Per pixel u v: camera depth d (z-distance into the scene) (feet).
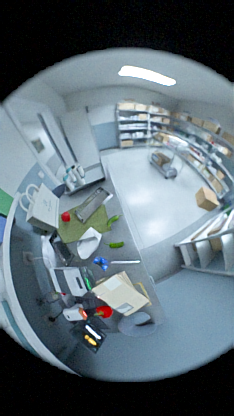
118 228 1.418
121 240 1.339
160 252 3.782
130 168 6.207
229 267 0.672
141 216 4.573
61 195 1.792
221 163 3.214
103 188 1.646
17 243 0.438
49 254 1.182
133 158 6.906
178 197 5.000
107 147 8.036
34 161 0.931
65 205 1.662
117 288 0.788
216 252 1.914
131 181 5.587
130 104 2.415
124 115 4.155
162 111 3.095
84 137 3.343
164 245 3.908
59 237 1.255
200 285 1.147
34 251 0.826
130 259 1.213
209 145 3.300
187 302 0.836
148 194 5.115
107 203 1.613
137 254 1.241
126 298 0.713
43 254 1.024
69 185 1.572
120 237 1.359
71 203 1.670
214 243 1.882
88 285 0.873
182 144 2.808
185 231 4.101
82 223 1.457
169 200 4.916
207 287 0.856
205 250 2.073
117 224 1.446
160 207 4.744
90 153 4.846
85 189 1.801
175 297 1.319
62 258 1.181
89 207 1.578
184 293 1.277
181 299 1.086
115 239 1.348
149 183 5.481
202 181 5.827
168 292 1.779
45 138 3.128
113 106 2.755
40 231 1.205
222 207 3.974
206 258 1.929
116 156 7.220
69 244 1.307
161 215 4.551
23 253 0.500
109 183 1.821
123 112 3.732
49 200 1.291
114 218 1.394
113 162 6.723
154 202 4.882
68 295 0.814
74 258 1.203
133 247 1.288
